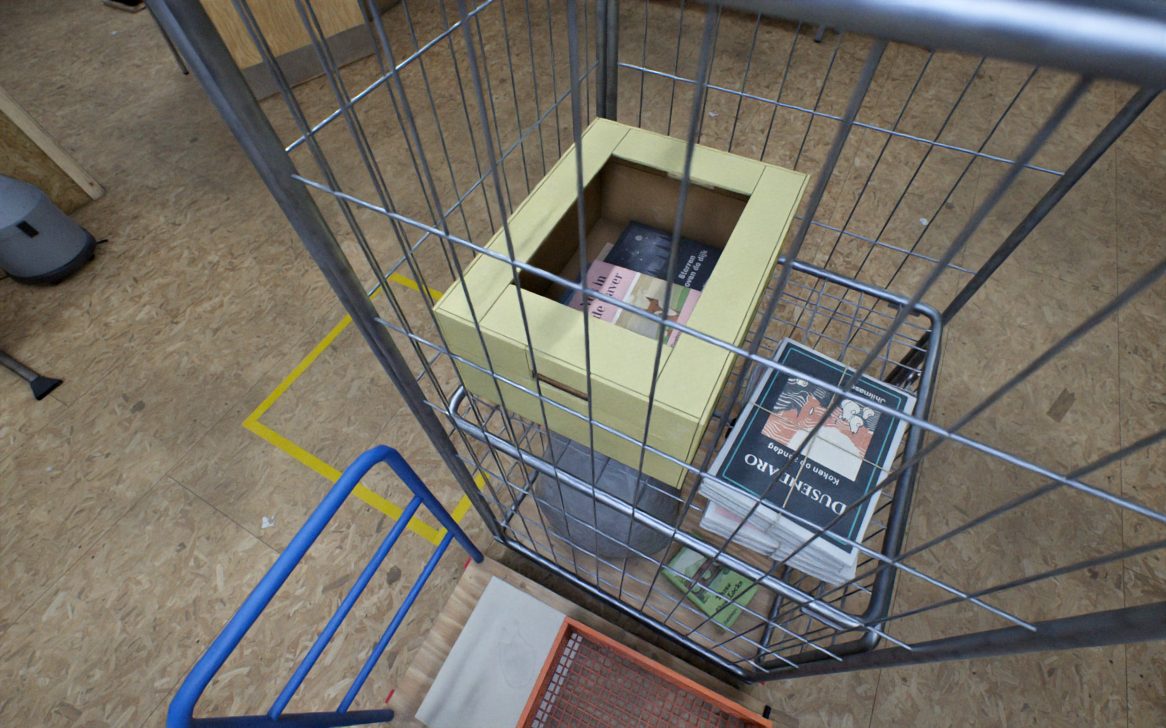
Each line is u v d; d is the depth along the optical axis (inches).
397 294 91.72
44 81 136.39
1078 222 96.70
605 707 51.50
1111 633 15.03
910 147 110.48
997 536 66.20
